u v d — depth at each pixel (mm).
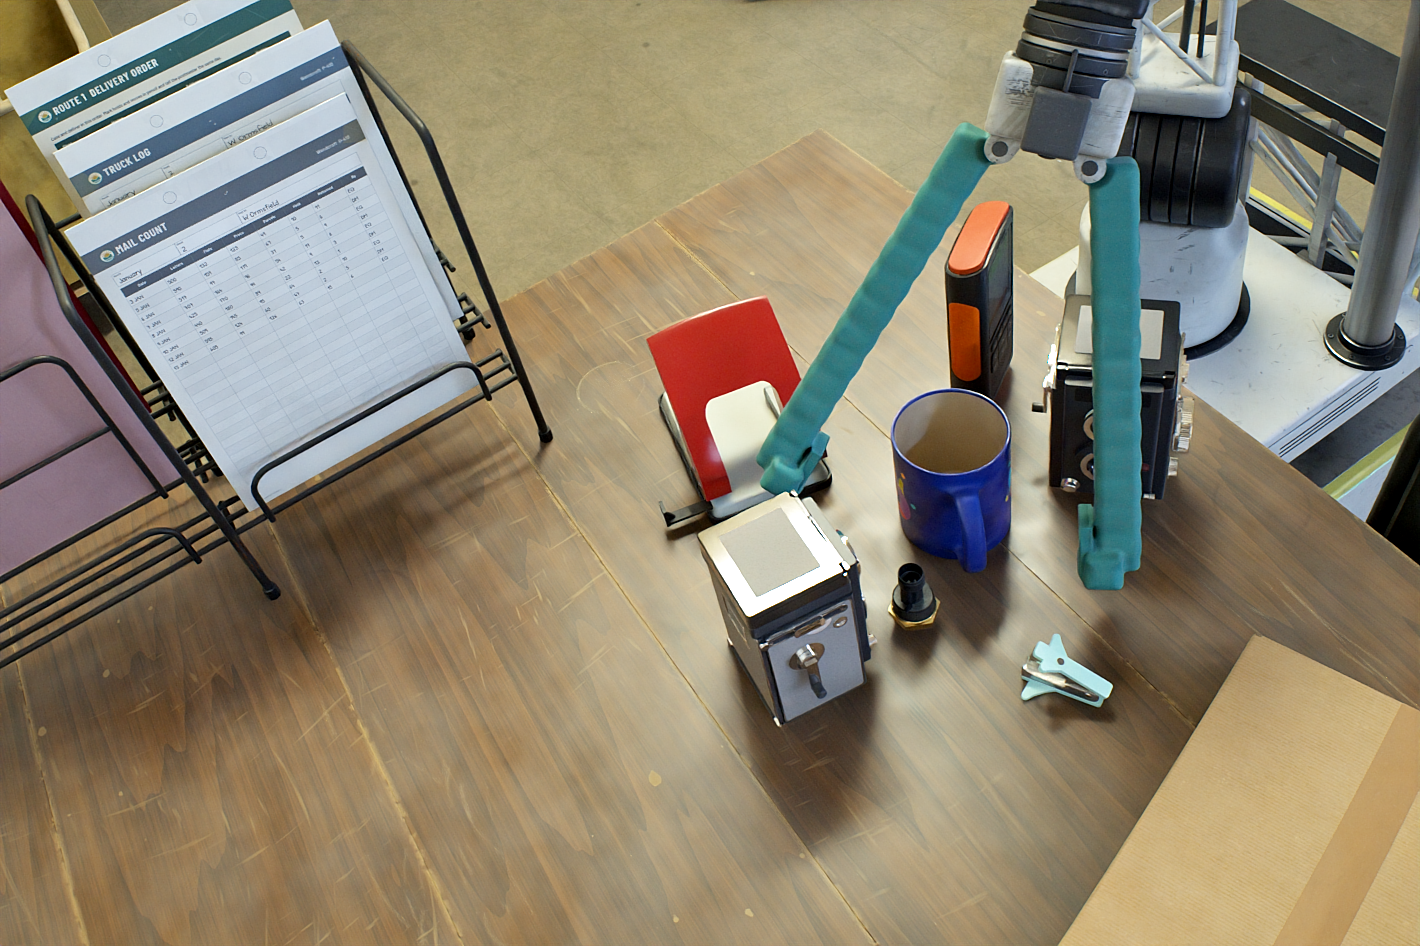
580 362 1175
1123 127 730
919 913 774
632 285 1232
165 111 911
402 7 3395
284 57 931
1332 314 1436
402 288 1005
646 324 1190
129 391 888
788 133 2628
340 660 1006
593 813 869
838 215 1232
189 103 916
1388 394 1526
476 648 984
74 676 1057
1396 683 795
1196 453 954
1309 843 698
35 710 1042
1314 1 2534
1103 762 811
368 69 955
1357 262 1440
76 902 910
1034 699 852
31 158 2355
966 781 824
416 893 859
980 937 756
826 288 1167
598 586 997
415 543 1071
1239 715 762
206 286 935
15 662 1083
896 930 771
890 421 1043
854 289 1158
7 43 2864
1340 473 1469
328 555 1084
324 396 1018
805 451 878
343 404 1029
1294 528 891
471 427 1150
